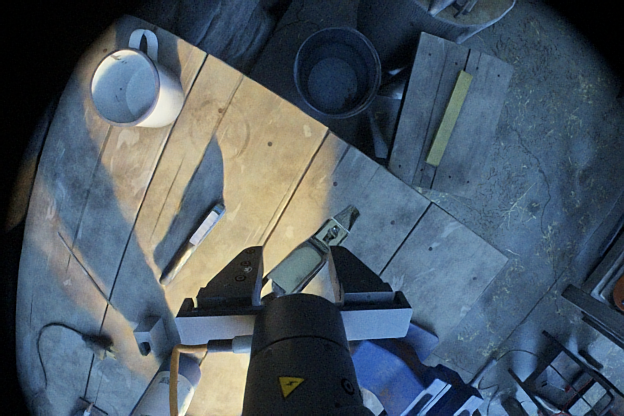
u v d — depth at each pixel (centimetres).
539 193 138.4
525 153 130.3
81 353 49.6
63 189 38.7
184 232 43.2
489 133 74.2
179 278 45.9
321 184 42.3
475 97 70.4
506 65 67.7
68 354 49.5
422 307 51.9
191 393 47.5
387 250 47.1
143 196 40.6
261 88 36.8
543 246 149.7
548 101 121.4
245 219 43.3
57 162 37.0
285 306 16.6
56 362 50.0
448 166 76.8
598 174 136.8
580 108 123.4
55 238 41.2
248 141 39.2
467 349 171.7
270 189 42.0
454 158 76.1
